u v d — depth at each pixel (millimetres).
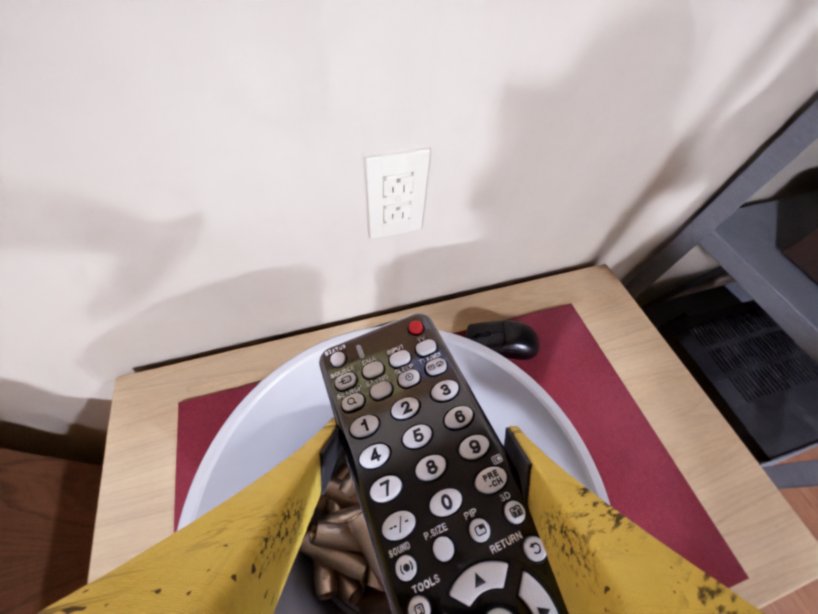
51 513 527
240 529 64
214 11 220
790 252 544
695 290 1055
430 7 251
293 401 290
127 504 419
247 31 233
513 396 281
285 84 266
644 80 359
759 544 425
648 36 319
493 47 288
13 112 232
